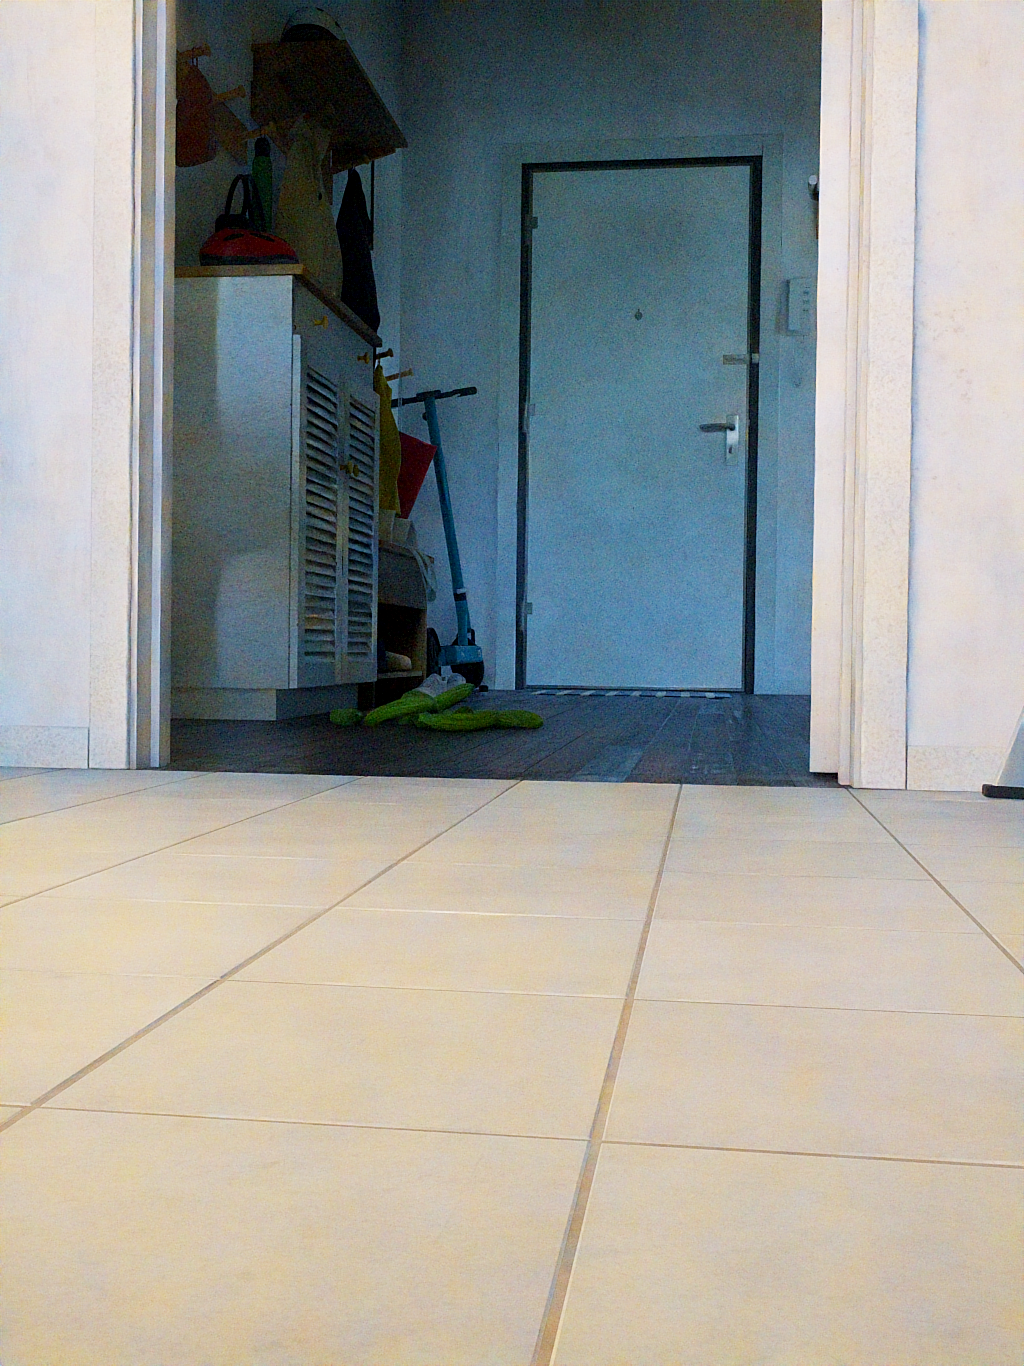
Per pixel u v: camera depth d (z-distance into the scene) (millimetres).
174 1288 368
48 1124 492
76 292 1885
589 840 1245
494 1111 512
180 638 3203
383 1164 458
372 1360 332
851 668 1803
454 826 1337
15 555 1903
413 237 5865
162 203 1917
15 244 1896
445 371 5856
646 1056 585
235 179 3557
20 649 1904
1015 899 973
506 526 5819
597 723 3242
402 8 5836
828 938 831
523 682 5834
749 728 3116
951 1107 524
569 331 5788
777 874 1069
